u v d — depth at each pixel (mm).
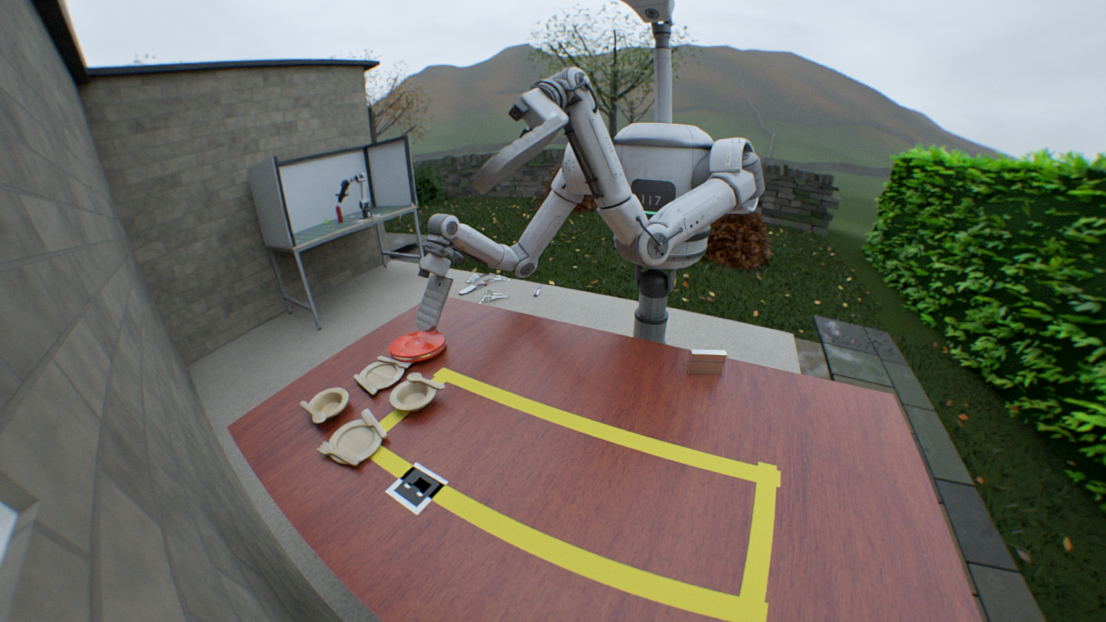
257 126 2370
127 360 526
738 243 3992
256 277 2801
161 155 1662
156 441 456
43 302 228
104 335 430
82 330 327
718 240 4312
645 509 514
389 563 424
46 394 173
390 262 4400
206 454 906
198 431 1030
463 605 376
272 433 648
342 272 3792
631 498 536
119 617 115
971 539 814
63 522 120
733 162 735
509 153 421
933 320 2601
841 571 340
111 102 1200
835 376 2088
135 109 1365
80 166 671
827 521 422
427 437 675
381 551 440
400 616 350
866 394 676
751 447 602
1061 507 730
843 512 428
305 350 2476
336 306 3225
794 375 783
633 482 566
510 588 403
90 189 748
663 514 501
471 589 399
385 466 600
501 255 1114
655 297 1114
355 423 686
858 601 292
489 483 576
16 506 94
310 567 987
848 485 472
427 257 902
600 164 611
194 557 301
